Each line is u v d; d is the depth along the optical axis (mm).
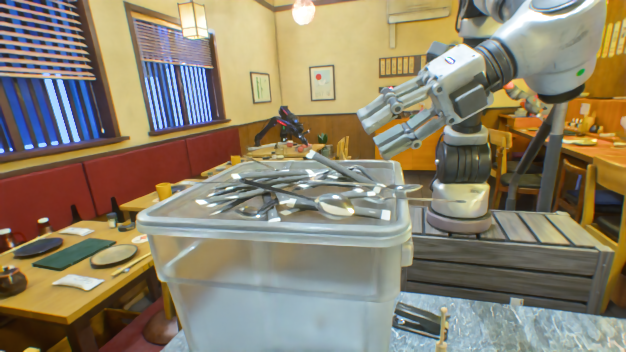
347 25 4714
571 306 790
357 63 4835
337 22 4740
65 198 1908
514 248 793
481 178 837
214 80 3548
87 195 2040
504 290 832
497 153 2678
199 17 2810
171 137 2841
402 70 4674
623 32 2875
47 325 1497
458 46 394
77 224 1544
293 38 4992
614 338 621
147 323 1155
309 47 4964
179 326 906
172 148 2788
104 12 2180
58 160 1911
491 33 679
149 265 1137
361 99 4979
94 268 1106
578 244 768
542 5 351
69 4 2026
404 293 797
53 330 1523
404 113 4860
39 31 1835
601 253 732
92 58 2136
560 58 366
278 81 5205
